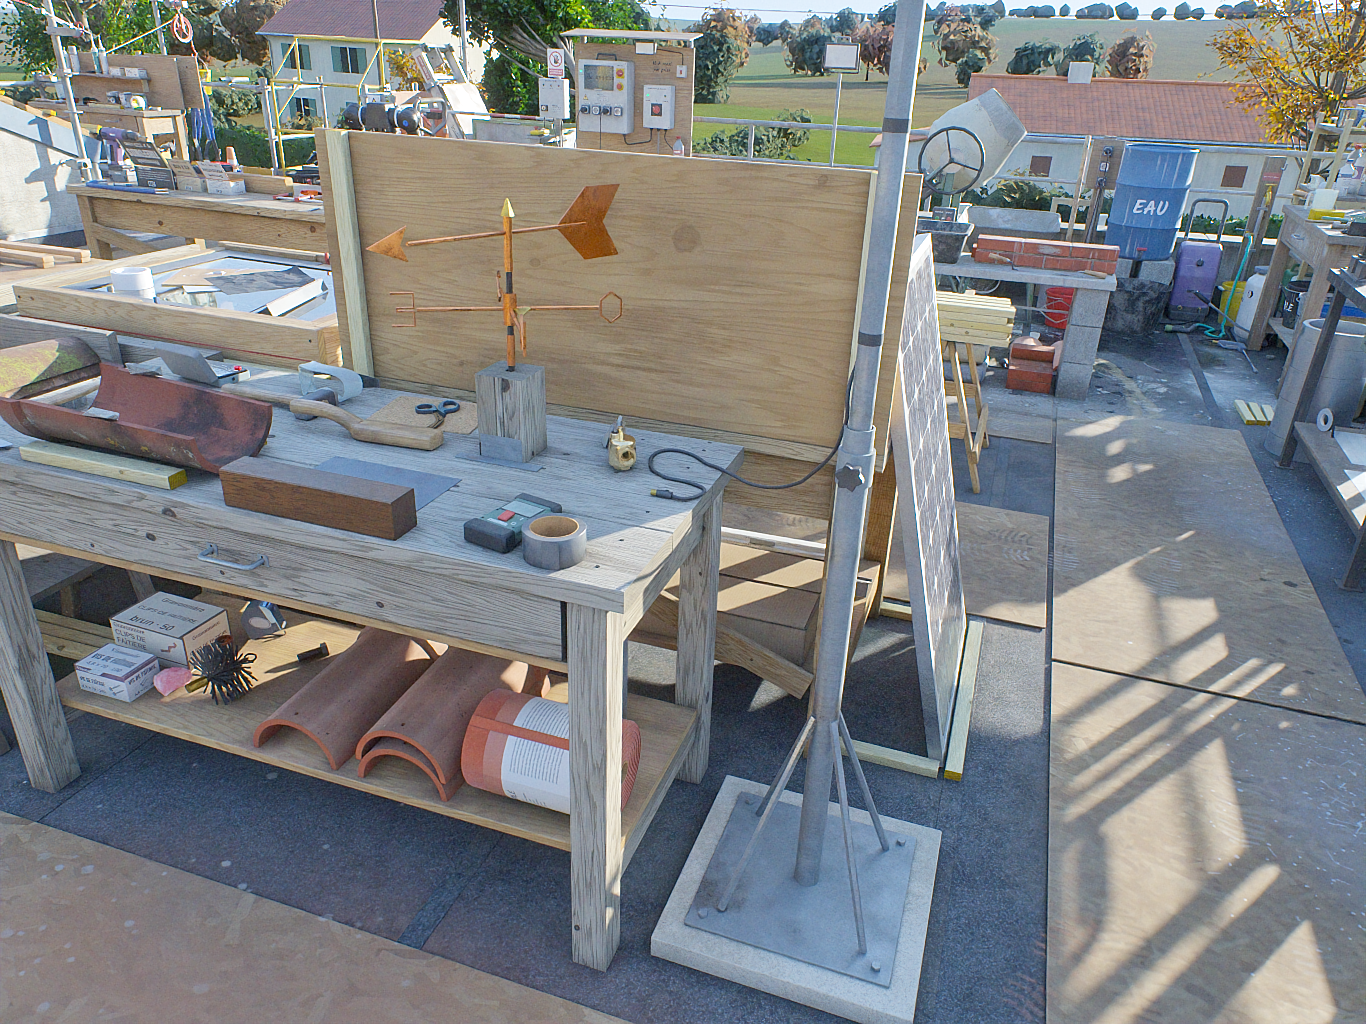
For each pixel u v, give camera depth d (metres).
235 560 1.768
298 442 1.982
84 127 7.433
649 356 2.147
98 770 2.333
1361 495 3.552
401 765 2.058
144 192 4.677
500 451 1.932
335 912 1.985
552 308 1.879
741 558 2.741
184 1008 1.775
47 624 2.836
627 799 1.976
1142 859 2.186
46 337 2.541
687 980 1.870
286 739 2.120
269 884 2.044
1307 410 4.237
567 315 2.173
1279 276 5.914
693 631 2.186
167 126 8.954
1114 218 6.608
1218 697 2.753
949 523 2.753
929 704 2.380
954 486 4.042
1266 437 4.591
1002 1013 1.835
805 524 3.647
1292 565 3.494
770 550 3.024
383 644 2.277
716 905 1.962
